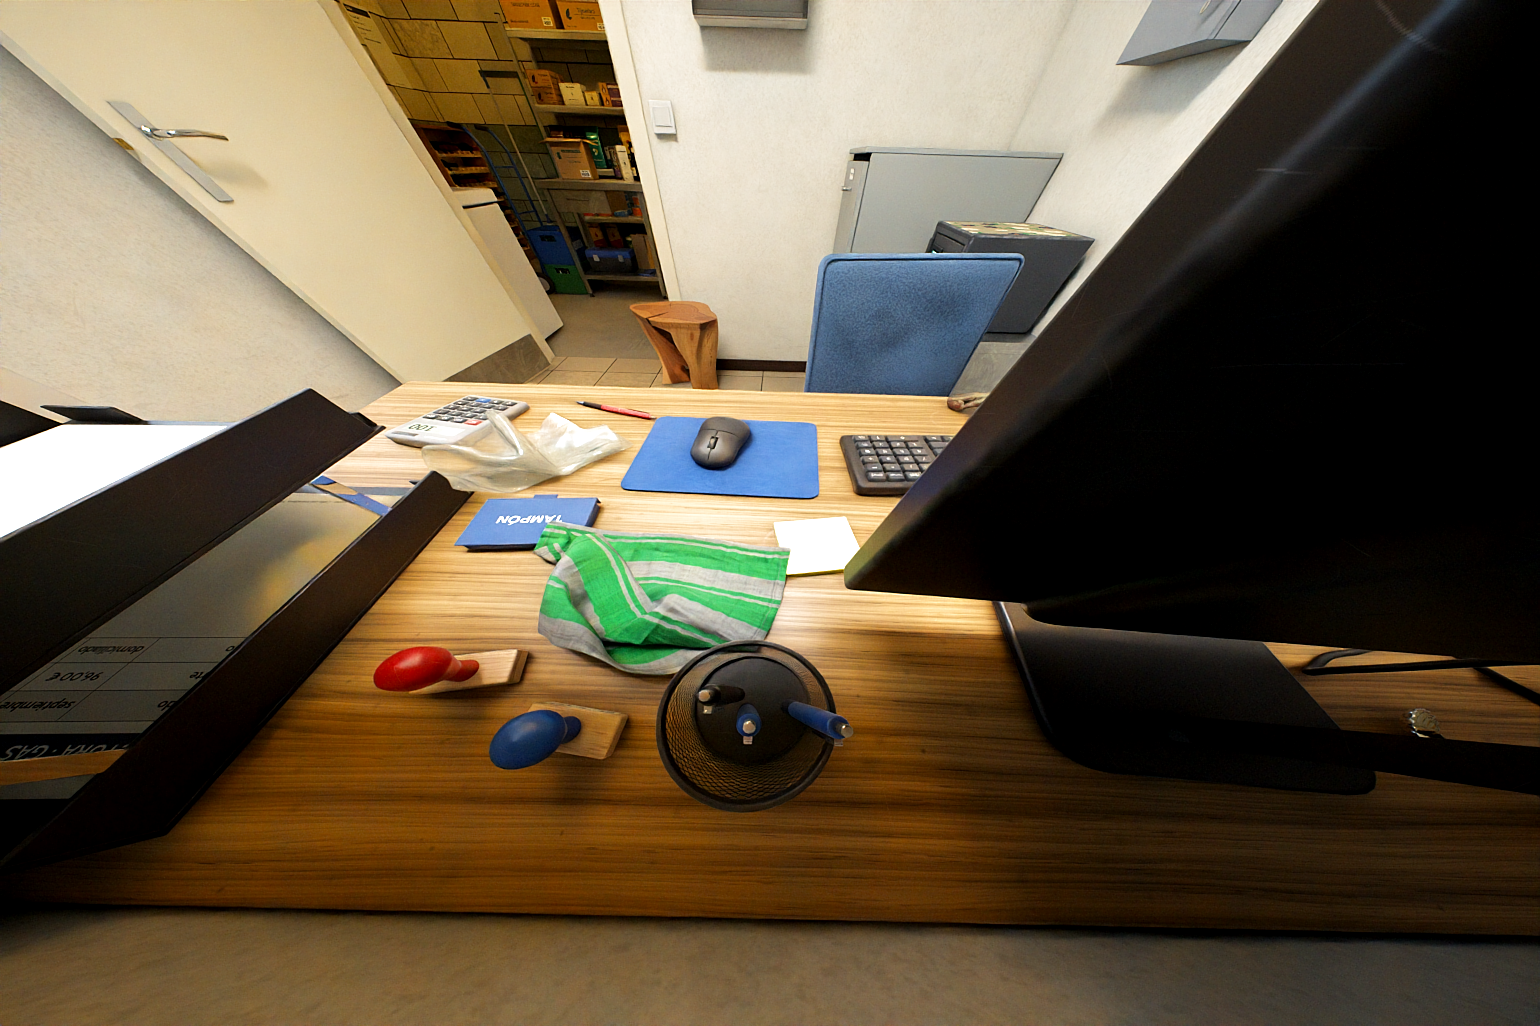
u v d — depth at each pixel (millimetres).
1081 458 65
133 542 167
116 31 725
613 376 2021
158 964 136
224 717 197
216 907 170
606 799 193
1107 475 70
